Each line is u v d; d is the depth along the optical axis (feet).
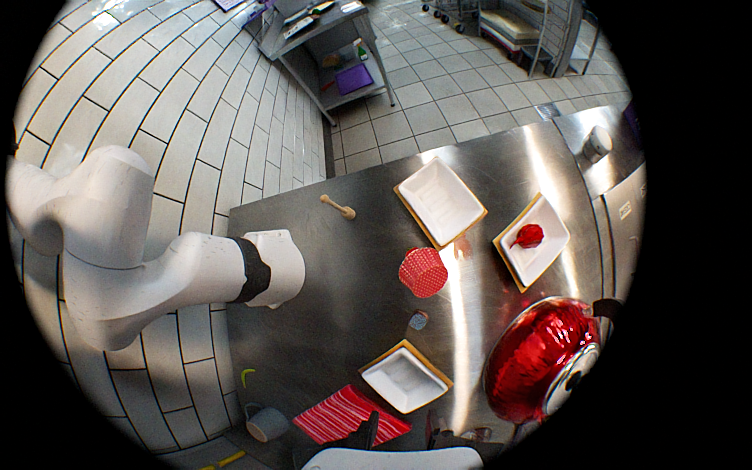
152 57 1.044
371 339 0.783
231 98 2.137
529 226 0.474
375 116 4.896
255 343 1.088
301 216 1.293
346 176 1.227
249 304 0.913
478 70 3.642
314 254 1.142
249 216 1.573
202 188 1.564
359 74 4.607
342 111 5.582
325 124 5.463
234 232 1.613
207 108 1.751
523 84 2.762
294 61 4.500
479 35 3.838
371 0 8.609
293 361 0.909
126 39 0.698
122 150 0.371
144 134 1.052
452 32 4.501
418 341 0.667
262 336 1.087
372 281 0.914
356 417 0.536
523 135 0.690
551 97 2.173
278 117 3.141
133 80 0.901
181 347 0.837
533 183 0.606
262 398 0.845
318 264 1.104
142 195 0.435
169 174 1.258
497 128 3.060
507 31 2.395
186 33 1.408
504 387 0.200
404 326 0.737
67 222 0.176
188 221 1.348
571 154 0.459
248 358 1.059
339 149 5.103
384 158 4.340
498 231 0.666
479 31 3.686
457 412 0.324
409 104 4.484
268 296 0.937
